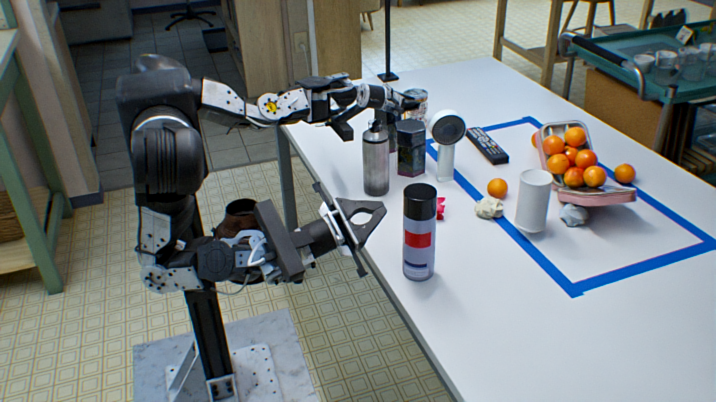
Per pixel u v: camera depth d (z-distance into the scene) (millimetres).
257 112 1228
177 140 874
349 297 2356
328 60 3882
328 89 1353
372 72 4345
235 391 1341
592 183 1378
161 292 1020
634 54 2064
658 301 1147
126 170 3255
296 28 3676
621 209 1407
